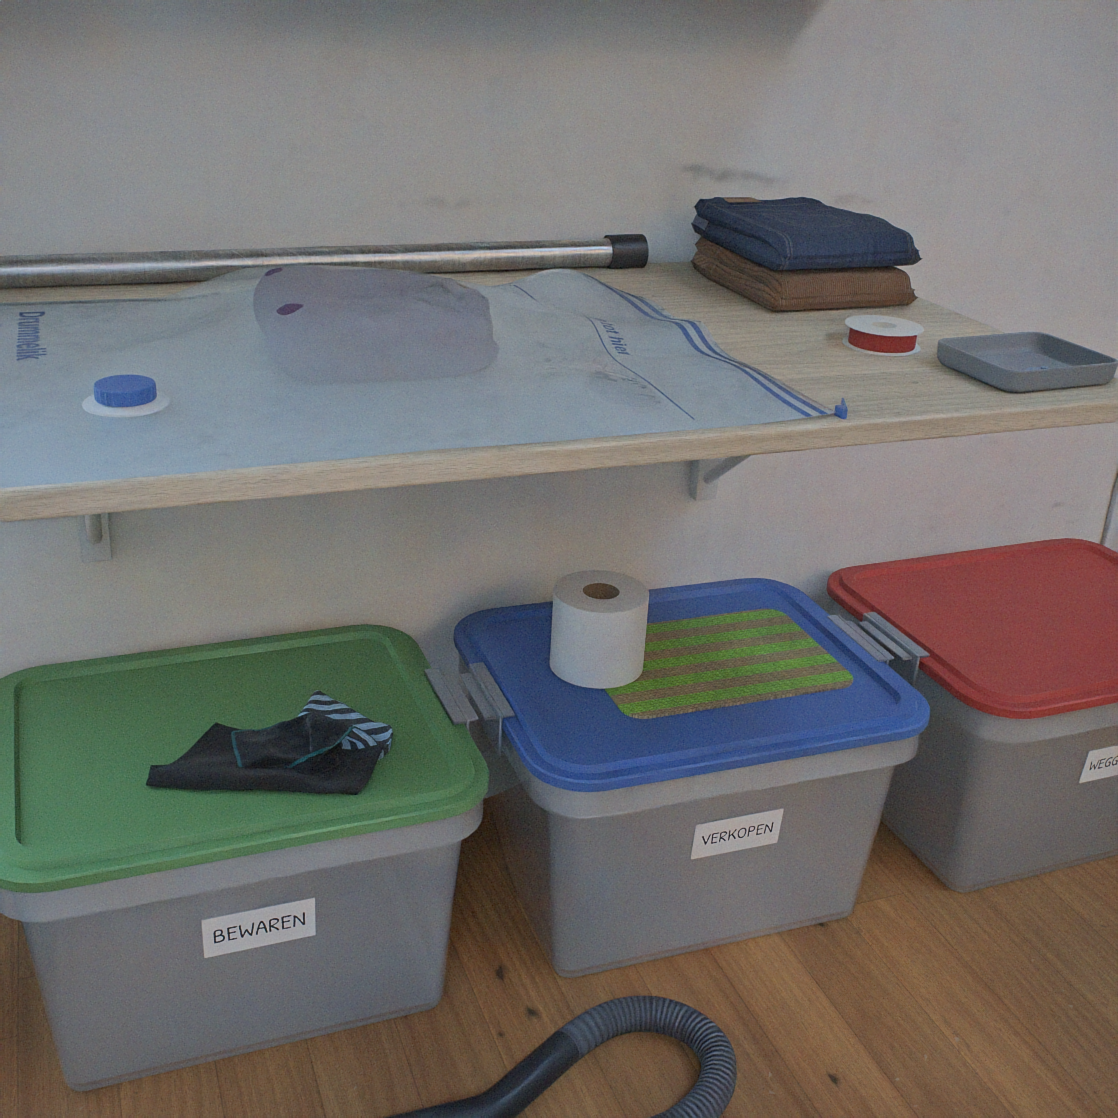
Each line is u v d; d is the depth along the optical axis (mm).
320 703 1418
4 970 1467
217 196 1363
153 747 1345
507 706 1442
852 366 1191
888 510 1857
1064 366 1210
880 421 1054
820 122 1571
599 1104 1335
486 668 1517
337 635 1568
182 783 1275
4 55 1243
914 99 1602
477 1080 1356
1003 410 1095
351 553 1588
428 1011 1441
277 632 1597
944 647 1629
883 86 1580
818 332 1296
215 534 1516
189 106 1318
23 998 1430
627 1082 1363
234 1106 1311
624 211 1529
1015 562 1877
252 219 1385
